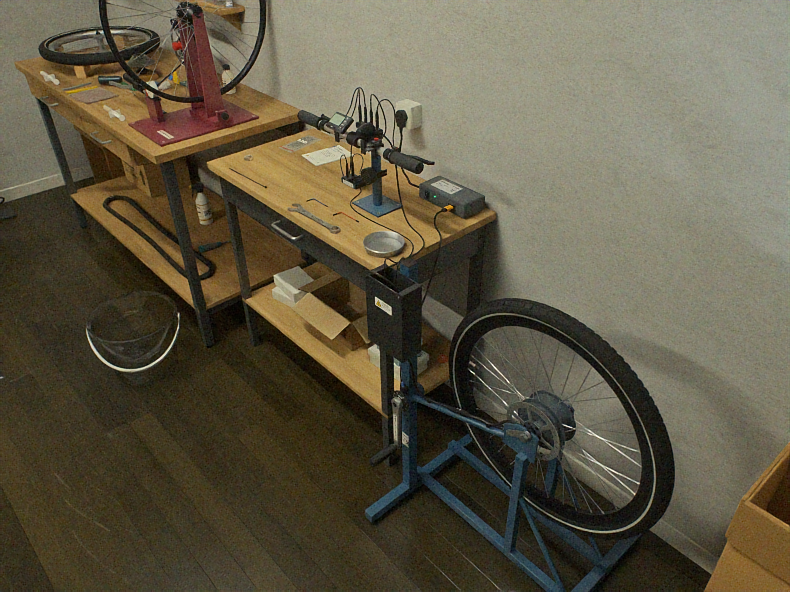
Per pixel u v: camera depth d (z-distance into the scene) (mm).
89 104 2538
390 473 2148
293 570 1877
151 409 2400
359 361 2234
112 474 2164
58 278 3102
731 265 1444
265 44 2487
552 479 1818
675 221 1501
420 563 1889
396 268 1714
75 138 3841
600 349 1376
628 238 1614
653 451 1372
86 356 2645
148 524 2008
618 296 1709
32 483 2141
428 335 2342
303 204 1966
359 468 2167
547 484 1844
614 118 1512
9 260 3235
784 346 1429
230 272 2761
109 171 3902
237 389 2477
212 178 3366
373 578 1854
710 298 1514
